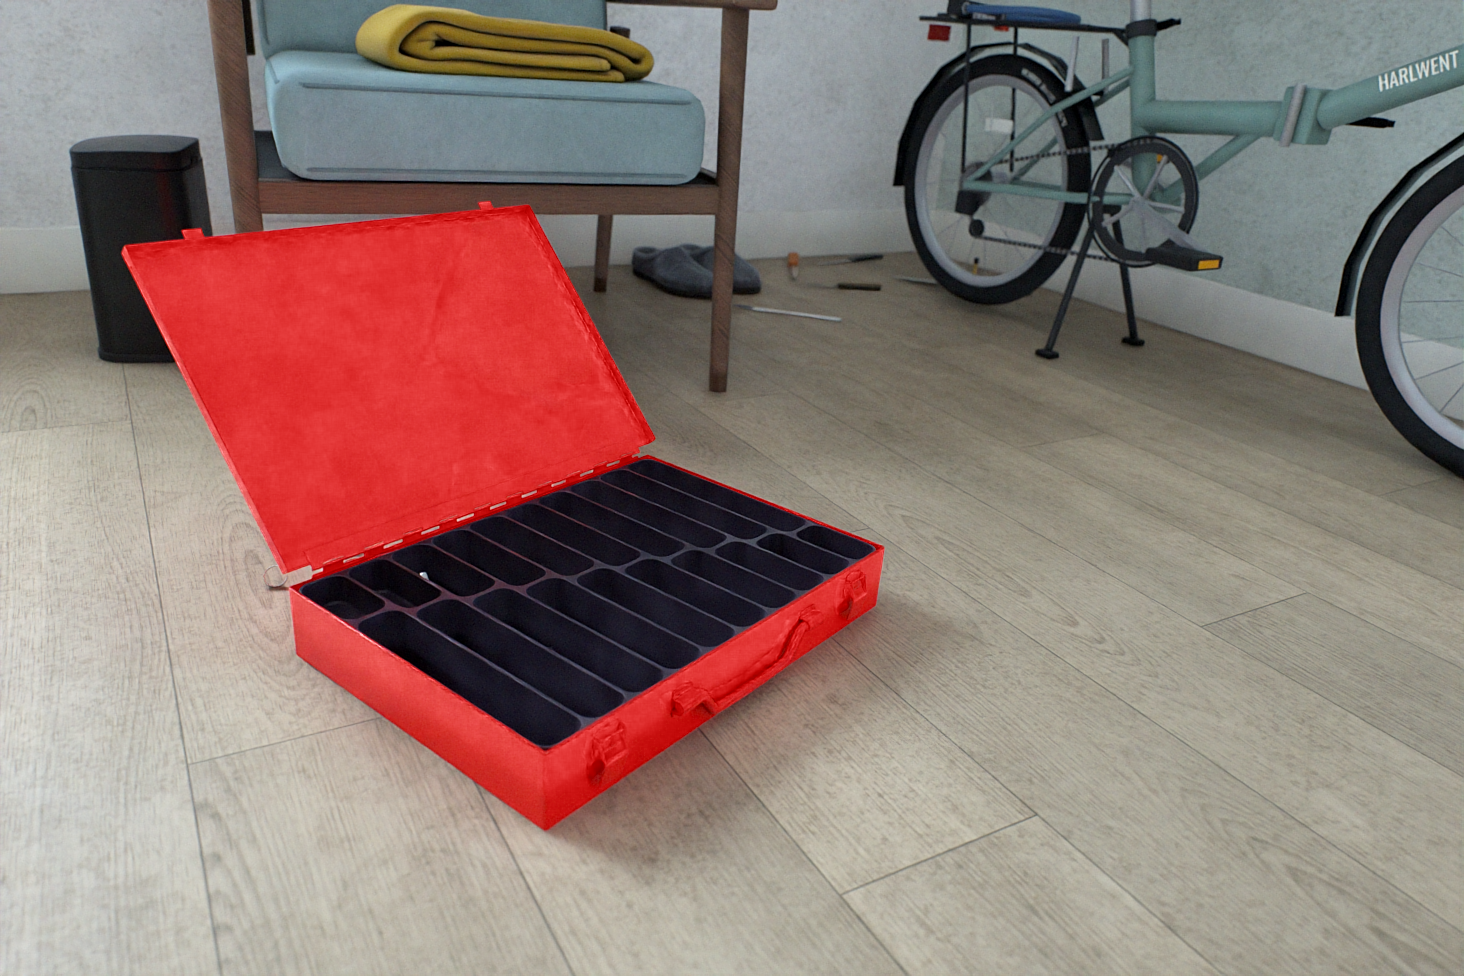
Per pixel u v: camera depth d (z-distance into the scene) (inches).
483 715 28.80
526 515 41.64
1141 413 65.78
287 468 35.51
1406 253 59.33
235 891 25.89
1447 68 55.63
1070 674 37.61
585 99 53.81
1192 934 26.82
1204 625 41.58
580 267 92.39
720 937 25.65
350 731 31.84
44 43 68.47
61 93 69.93
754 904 26.70
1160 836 30.11
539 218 89.01
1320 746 34.68
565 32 54.58
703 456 54.08
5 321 66.52
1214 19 80.70
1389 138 71.09
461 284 43.62
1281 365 78.81
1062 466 56.41
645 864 27.69
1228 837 30.28
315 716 32.38
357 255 40.90
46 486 45.56
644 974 24.50
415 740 31.67
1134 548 47.63
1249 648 40.19
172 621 36.63
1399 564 48.08
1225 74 80.58
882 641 38.76
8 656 34.09
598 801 29.78
